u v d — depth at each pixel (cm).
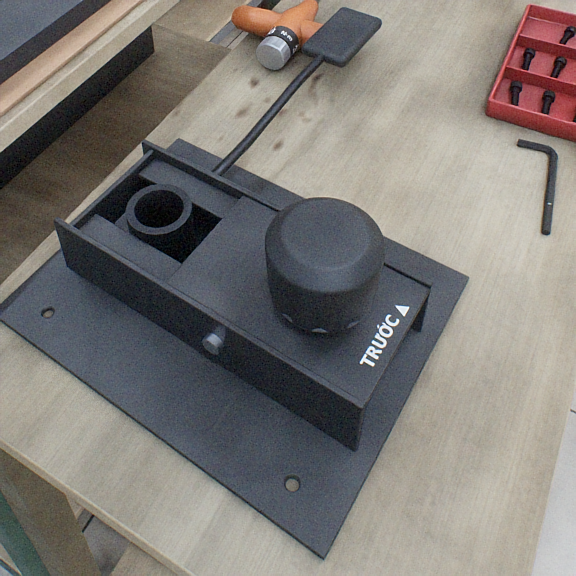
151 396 40.1
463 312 44.1
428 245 48.2
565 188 51.7
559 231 48.7
